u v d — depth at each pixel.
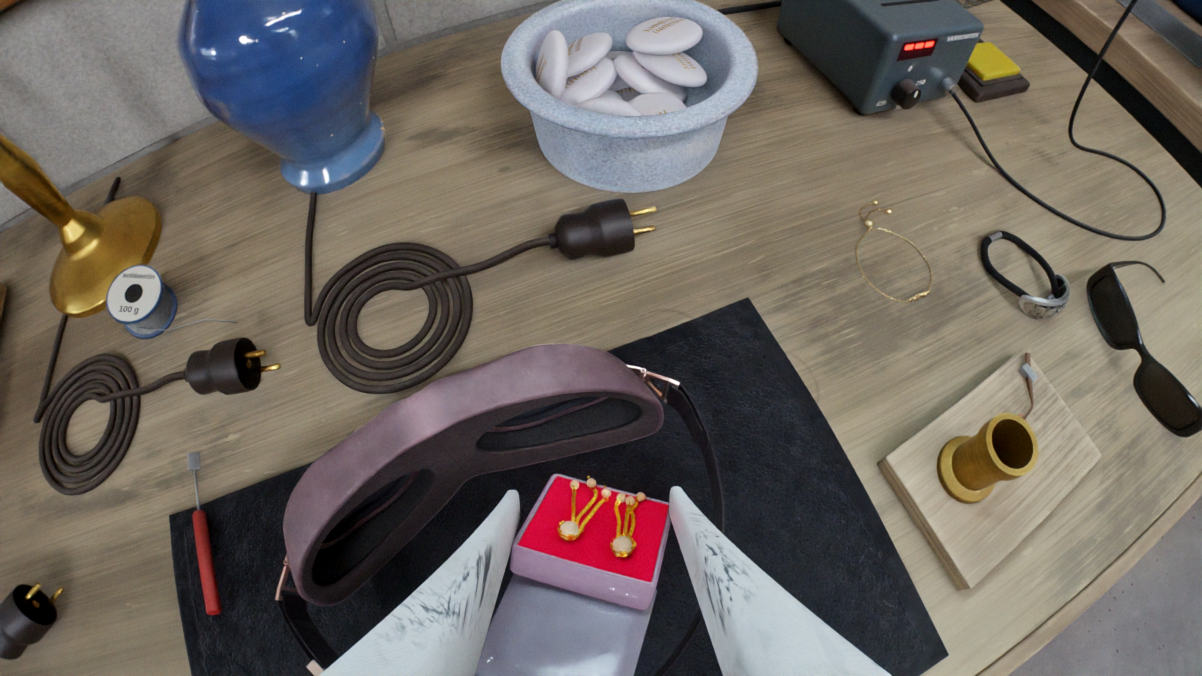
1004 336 0.337
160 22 0.380
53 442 0.316
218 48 0.275
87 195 0.450
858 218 0.388
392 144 0.442
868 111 0.428
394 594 0.275
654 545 0.156
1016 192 0.401
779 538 0.283
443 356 0.341
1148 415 0.301
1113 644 0.841
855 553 0.275
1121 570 0.254
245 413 0.331
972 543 0.262
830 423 0.316
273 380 0.342
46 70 0.354
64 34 0.341
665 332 0.344
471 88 0.473
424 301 0.367
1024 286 0.356
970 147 0.427
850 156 0.419
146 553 0.285
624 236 0.353
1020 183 0.406
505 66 0.368
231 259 0.394
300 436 0.323
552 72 0.357
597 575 0.142
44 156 0.412
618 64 0.390
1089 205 0.395
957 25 0.374
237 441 0.322
